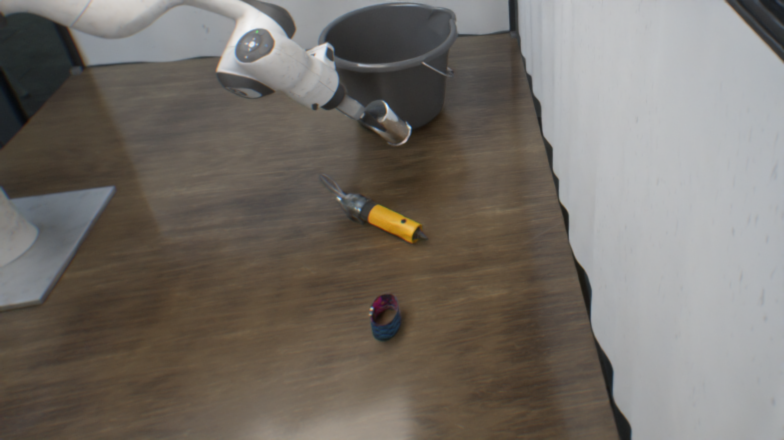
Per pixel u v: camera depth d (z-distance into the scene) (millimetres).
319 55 1275
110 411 1080
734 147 508
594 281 1120
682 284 699
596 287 1112
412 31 1810
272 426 1046
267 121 1734
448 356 1137
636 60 753
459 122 1722
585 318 1199
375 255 1332
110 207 1469
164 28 1957
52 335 1202
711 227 579
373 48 1801
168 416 1068
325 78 1233
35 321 1228
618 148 906
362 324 1195
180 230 1404
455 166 1567
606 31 885
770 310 480
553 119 1486
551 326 1185
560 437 1021
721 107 533
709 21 550
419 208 1446
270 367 1129
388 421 1046
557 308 1218
